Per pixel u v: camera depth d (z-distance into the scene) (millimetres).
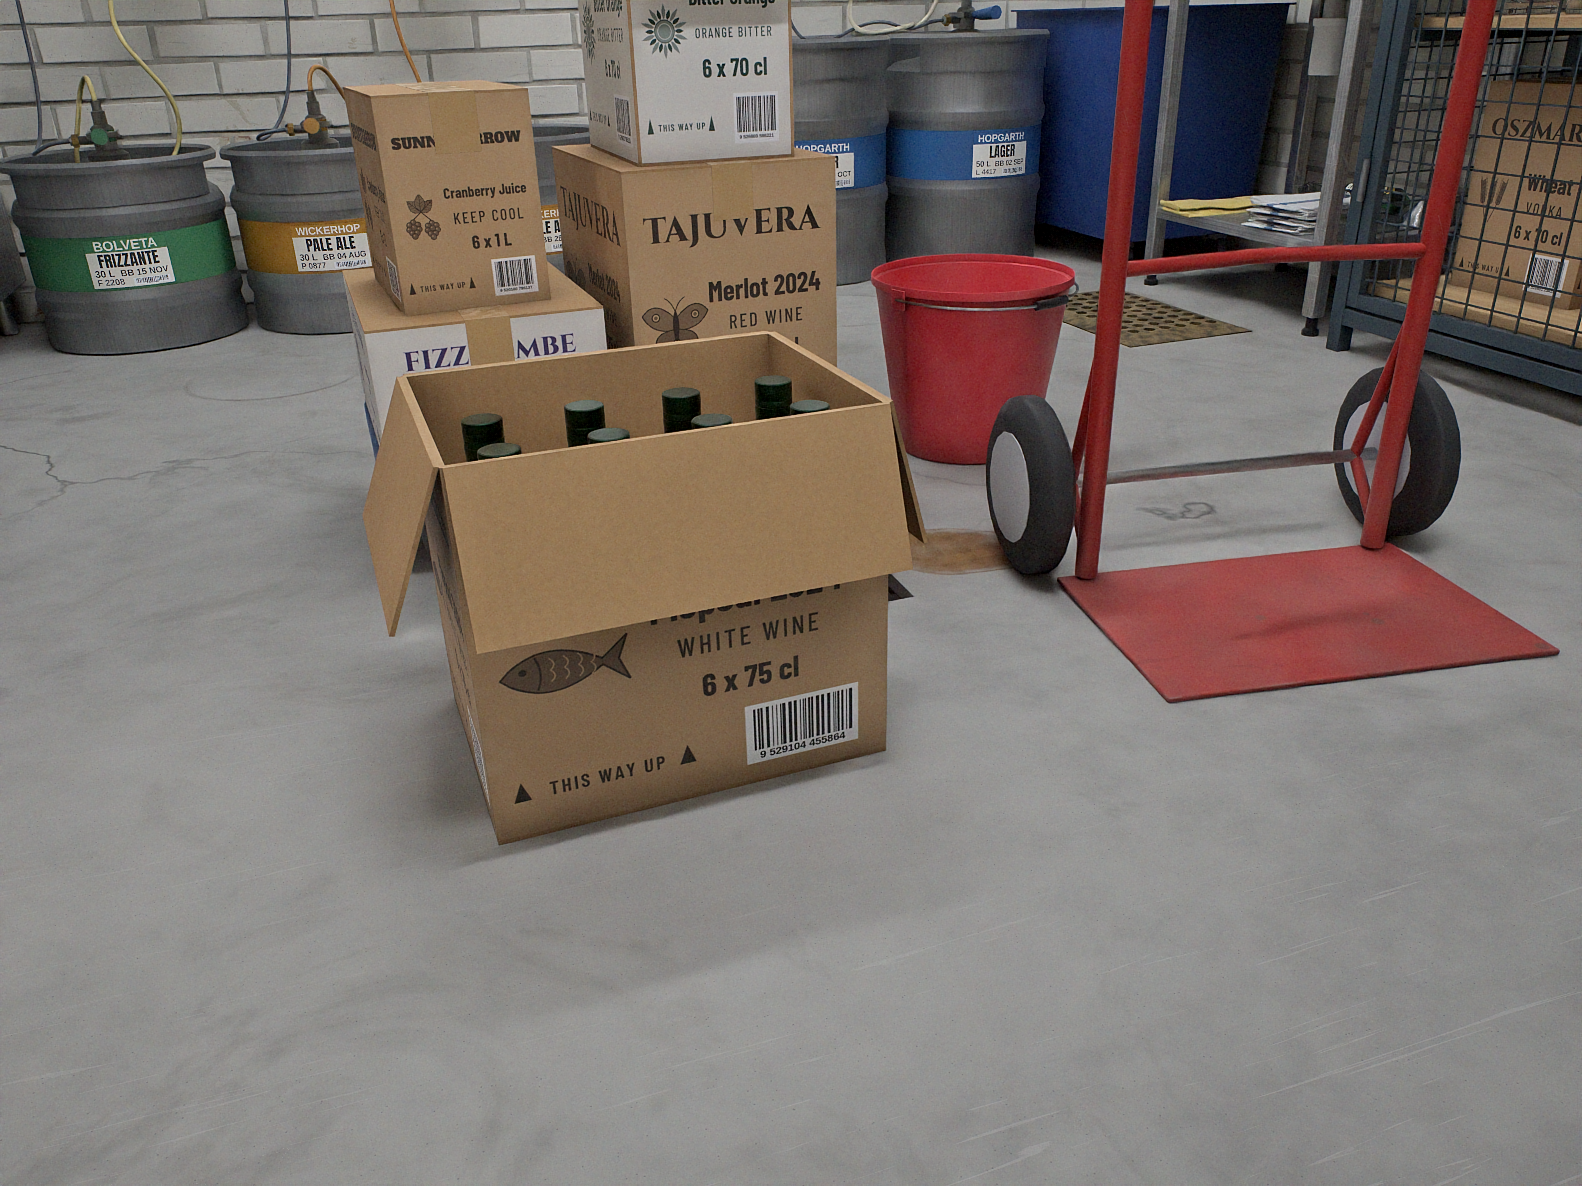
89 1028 794
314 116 2528
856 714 1038
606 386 1105
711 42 1331
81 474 1788
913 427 1732
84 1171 694
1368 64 2621
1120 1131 700
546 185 2562
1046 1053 754
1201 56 2713
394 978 828
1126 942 841
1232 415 1897
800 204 1417
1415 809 969
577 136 2573
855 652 1012
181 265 2436
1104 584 1339
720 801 1004
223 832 983
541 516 843
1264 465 1397
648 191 1344
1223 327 2375
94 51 2562
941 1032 771
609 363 1097
